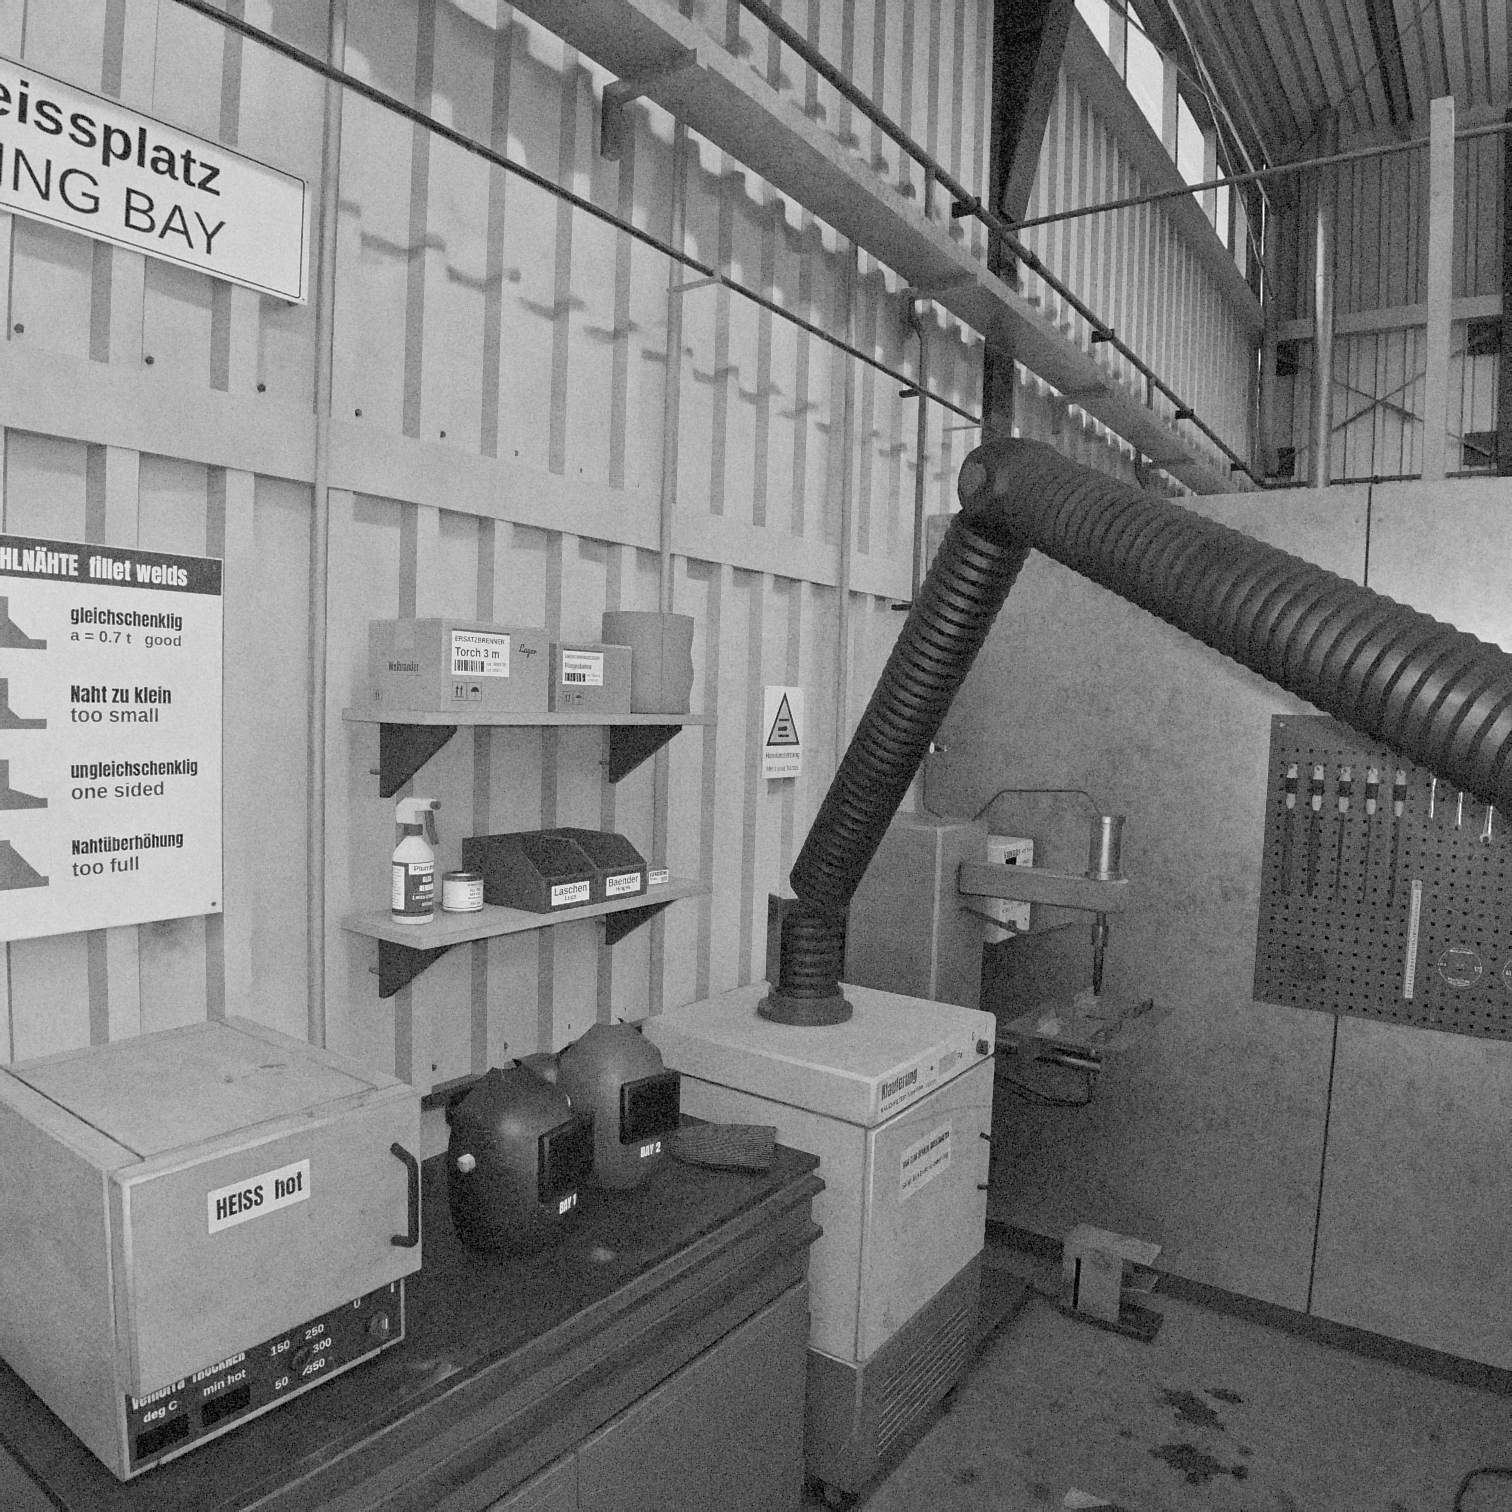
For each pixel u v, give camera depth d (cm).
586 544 244.2
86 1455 122.4
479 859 212.9
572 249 230.0
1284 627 133.2
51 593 150.9
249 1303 124.0
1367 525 295.1
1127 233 545.4
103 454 156.3
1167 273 607.9
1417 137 737.1
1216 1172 322.8
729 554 281.7
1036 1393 282.6
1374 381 765.3
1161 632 327.9
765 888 311.6
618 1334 172.2
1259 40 664.0
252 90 169.4
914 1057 238.3
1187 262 637.4
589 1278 170.3
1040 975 354.0
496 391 216.6
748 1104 241.4
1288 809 307.0
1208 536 149.0
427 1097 212.4
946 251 318.4
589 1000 254.4
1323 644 128.3
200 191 163.5
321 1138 131.1
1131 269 547.1
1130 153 530.5
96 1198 115.2
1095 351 504.3
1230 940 318.9
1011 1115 361.3
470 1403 143.0
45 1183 123.8
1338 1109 302.5
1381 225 754.2
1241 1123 318.3
